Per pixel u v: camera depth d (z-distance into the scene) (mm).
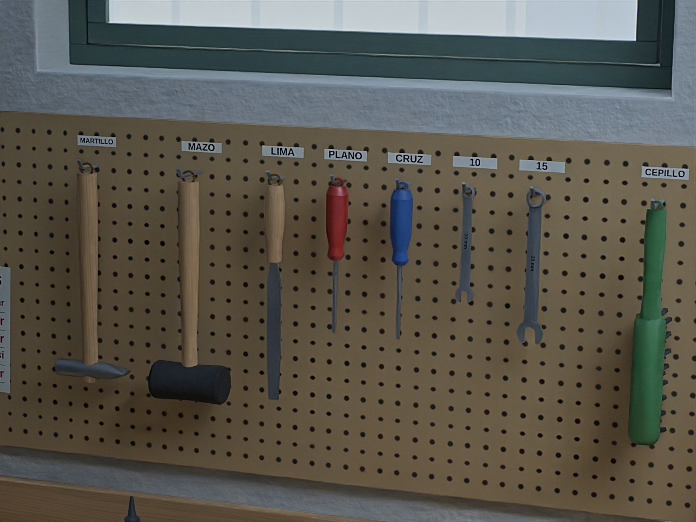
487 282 2395
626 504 2390
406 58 2494
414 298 2431
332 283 2464
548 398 2397
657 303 2250
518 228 2368
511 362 2404
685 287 2313
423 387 2450
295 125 2456
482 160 2366
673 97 2291
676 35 2275
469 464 2450
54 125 2553
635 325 2263
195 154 2493
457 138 2371
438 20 2478
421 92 2392
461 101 2377
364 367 2472
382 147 2406
